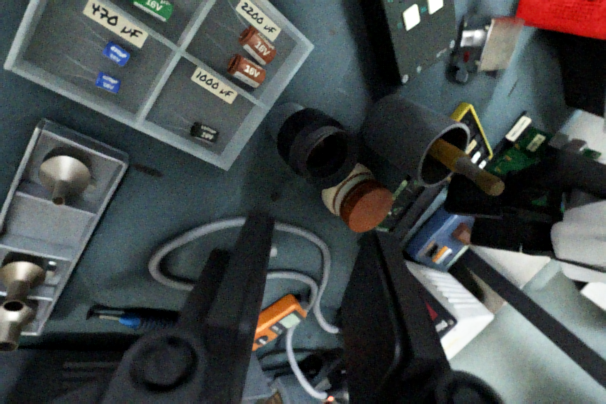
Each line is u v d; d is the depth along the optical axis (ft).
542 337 1.474
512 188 0.556
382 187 0.799
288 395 1.341
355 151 0.588
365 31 0.671
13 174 0.504
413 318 0.169
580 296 1.411
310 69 0.667
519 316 1.581
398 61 0.660
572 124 1.573
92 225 0.582
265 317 1.103
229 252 0.238
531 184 0.503
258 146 0.722
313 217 0.961
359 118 0.815
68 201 0.549
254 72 0.563
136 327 0.811
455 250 1.504
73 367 0.737
